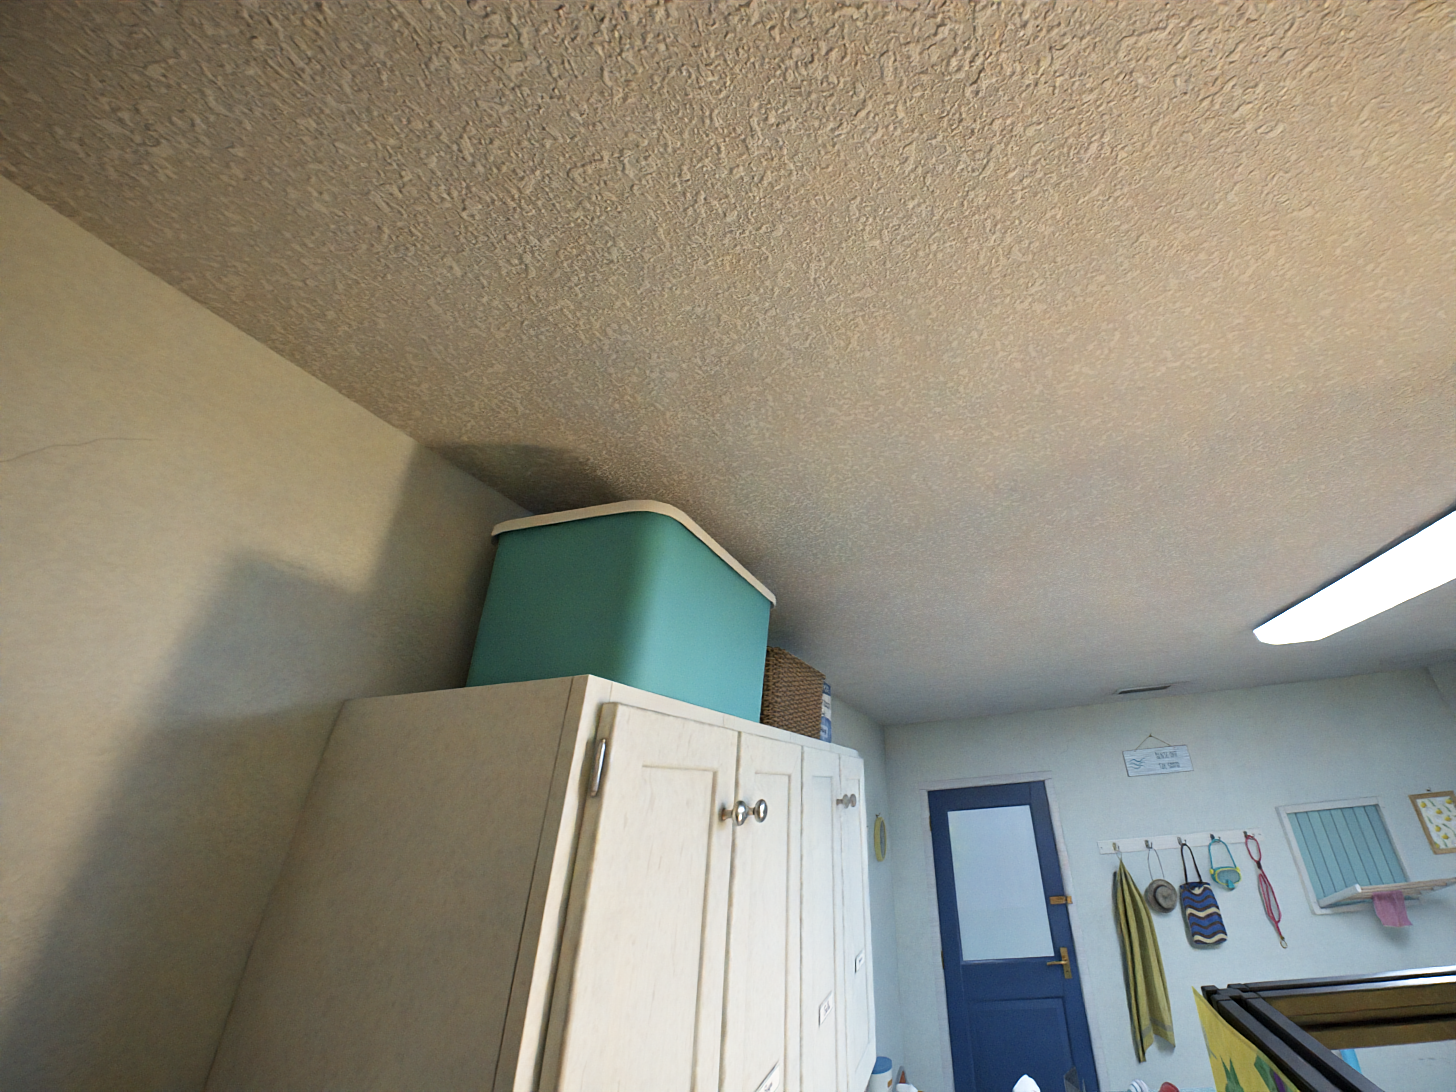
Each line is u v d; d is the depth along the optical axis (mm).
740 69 335
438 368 536
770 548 982
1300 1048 352
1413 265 507
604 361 547
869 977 1231
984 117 371
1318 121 384
